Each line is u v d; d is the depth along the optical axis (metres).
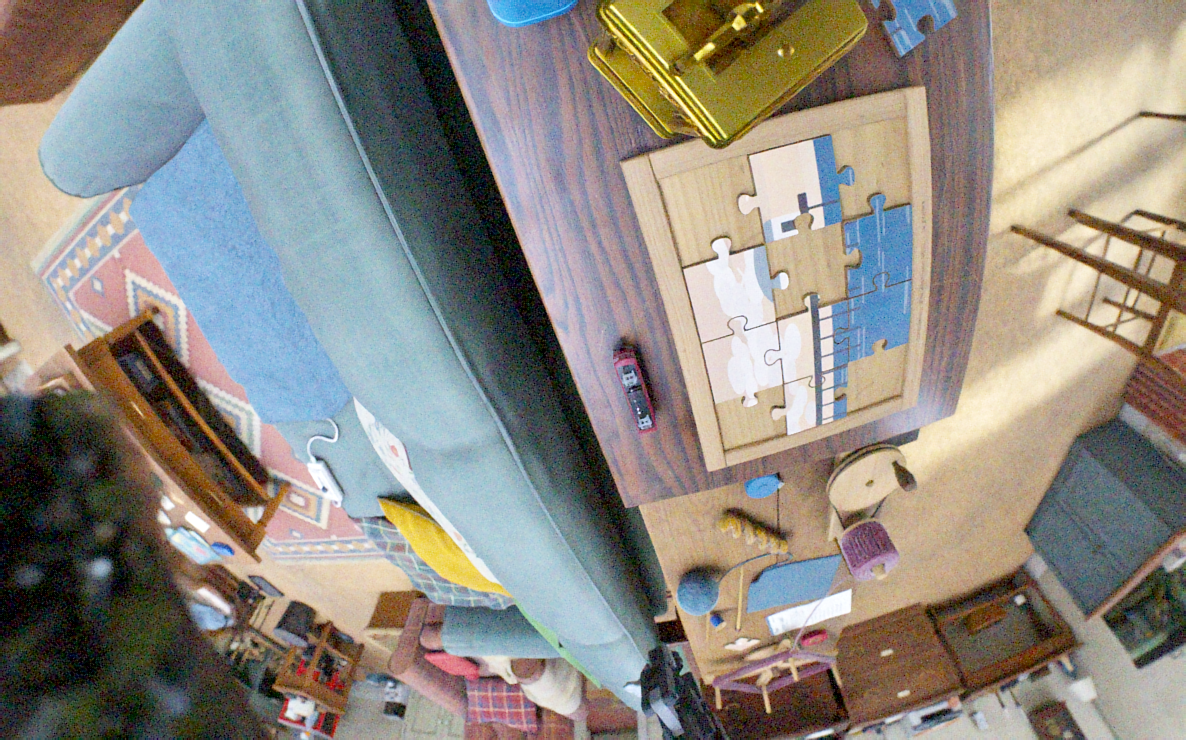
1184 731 0.908
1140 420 1.374
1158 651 0.998
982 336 1.288
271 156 0.274
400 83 0.399
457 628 1.386
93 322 1.342
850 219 0.300
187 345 1.389
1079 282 1.138
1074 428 1.561
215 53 0.229
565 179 0.302
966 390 1.422
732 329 0.356
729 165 0.288
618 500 0.999
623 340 0.371
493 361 0.434
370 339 0.358
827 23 0.128
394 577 2.195
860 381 0.384
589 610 0.613
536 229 0.322
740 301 0.338
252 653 2.987
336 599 2.461
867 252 0.310
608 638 0.679
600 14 0.139
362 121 0.295
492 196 0.642
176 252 0.740
